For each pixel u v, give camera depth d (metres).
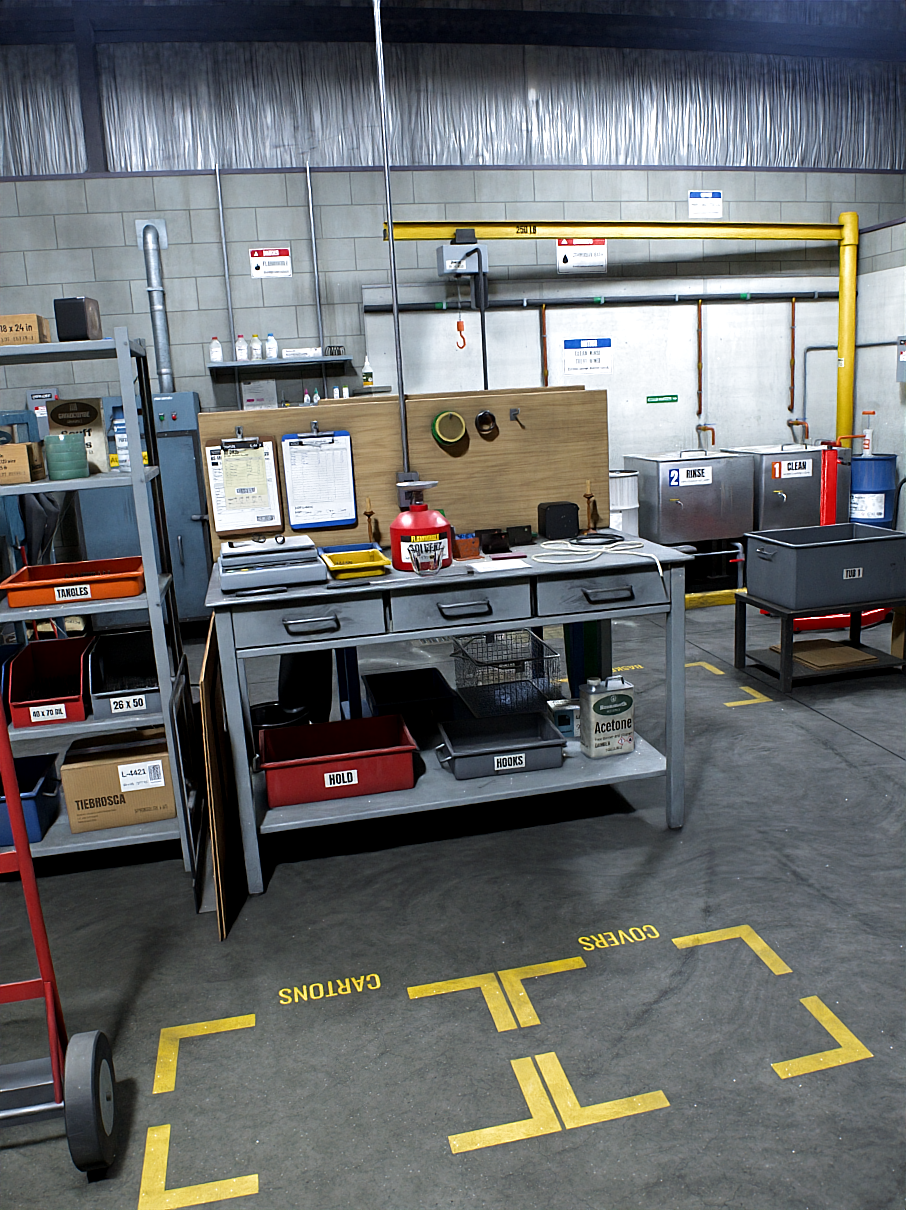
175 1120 1.844
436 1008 2.161
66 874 2.890
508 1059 1.976
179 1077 1.969
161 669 2.726
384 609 2.641
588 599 2.730
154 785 2.892
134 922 2.596
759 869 2.690
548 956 2.339
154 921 2.597
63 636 5.027
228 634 2.526
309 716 3.580
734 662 4.613
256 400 5.944
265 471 3.074
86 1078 1.656
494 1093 1.879
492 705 3.778
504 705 3.769
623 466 6.557
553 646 5.174
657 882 2.658
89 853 3.025
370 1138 1.776
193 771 3.263
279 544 2.745
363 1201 1.629
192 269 5.696
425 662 5.008
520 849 2.903
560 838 2.959
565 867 2.776
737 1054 1.943
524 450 3.269
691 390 6.543
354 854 2.932
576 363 6.326
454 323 6.100
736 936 2.368
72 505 5.842
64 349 2.491
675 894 2.588
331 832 3.091
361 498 3.184
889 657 4.366
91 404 2.789
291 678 3.534
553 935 2.429
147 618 5.514
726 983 2.183
